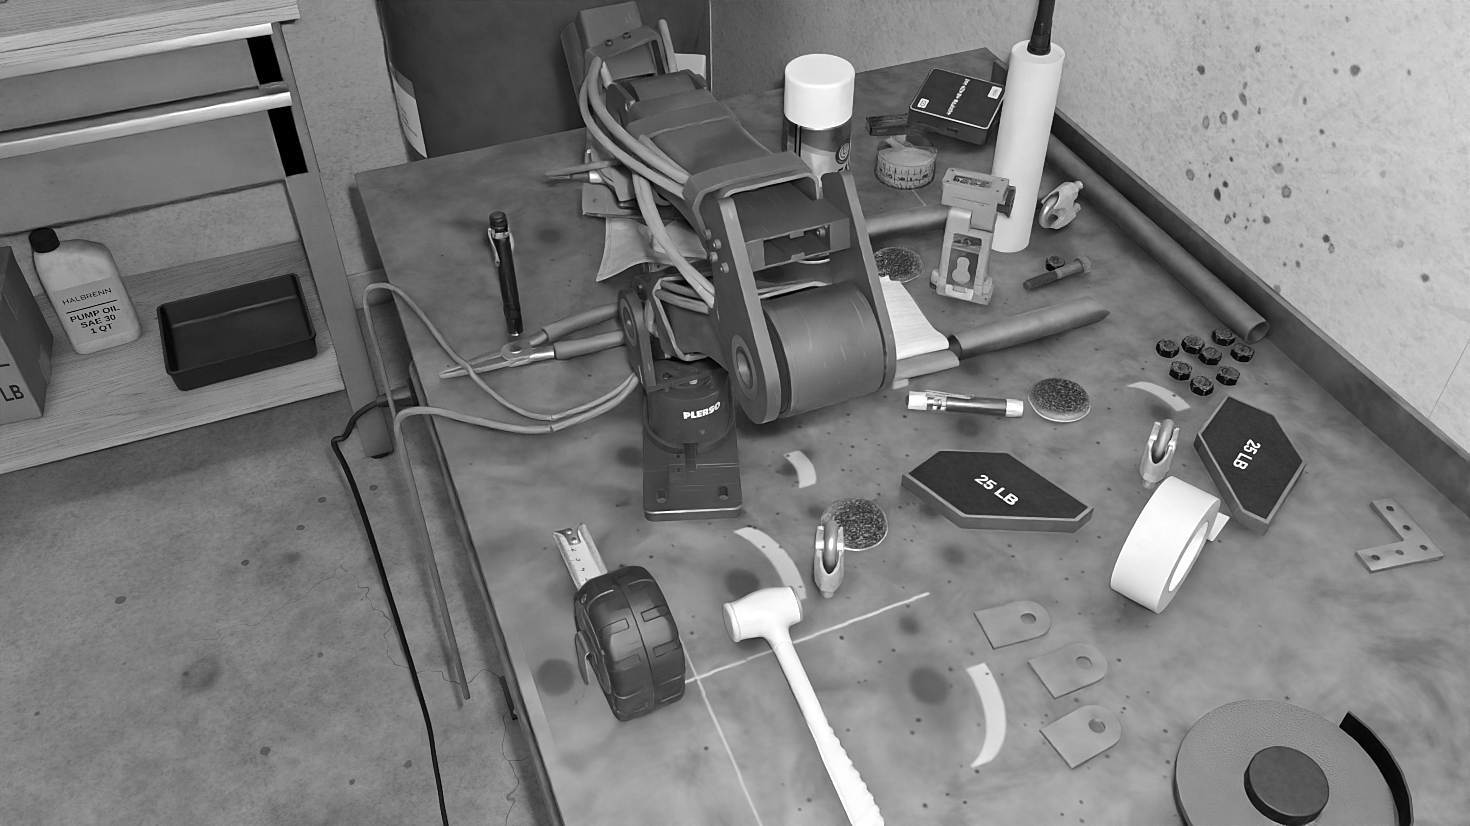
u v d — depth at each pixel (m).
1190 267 1.124
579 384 1.043
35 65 1.574
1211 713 0.720
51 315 2.236
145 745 1.810
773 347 0.662
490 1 1.662
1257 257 1.177
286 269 2.338
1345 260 1.076
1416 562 0.894
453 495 1.106
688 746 0.787
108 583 2.034
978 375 1.050
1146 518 0.819
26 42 1.532
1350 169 1.045
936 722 0.800
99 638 1.952
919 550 0.907
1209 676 0.826
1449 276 0.979
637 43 0.879
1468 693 0.815
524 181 1.276
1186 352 1.072
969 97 1.335
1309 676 0.825
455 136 1.836
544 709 0.808
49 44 1.545
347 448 2.266
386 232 1.209
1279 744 0.704
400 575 2.045
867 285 0.666
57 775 1.774
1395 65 0.976
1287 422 1.007
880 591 0.879
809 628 0.855
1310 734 0.707
